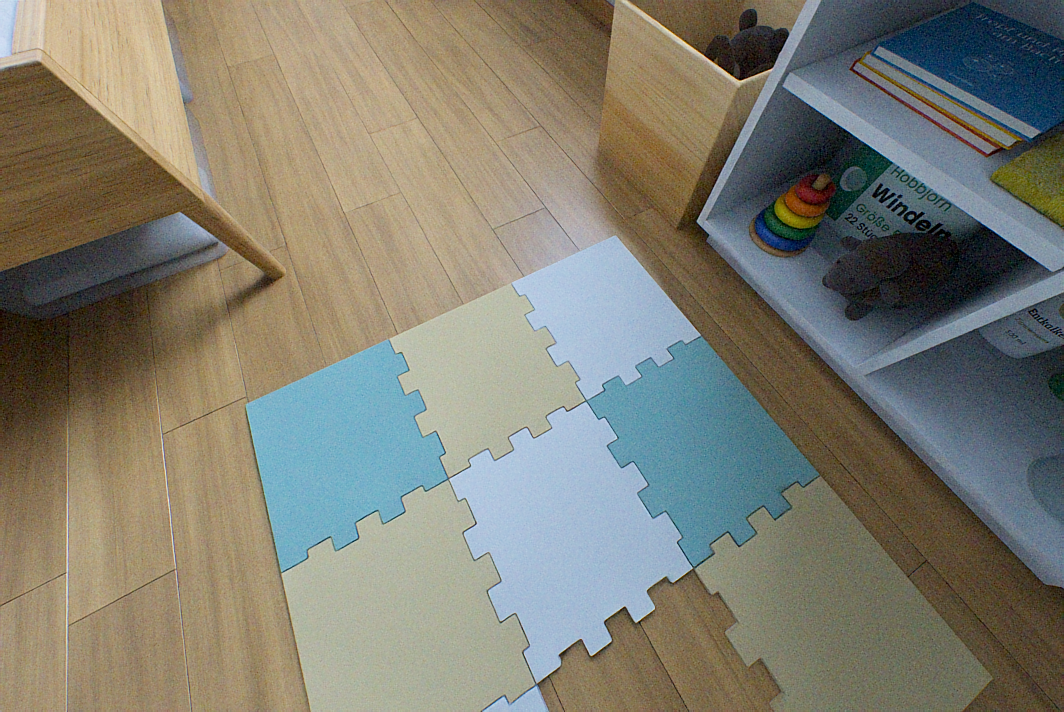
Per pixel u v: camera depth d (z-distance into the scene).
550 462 0.566
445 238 0.777
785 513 0.535
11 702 0.450
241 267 0.743
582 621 0.478
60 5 0.441
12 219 0.444
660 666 0.466
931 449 0.517
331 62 1.071
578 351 0.650
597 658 0.469
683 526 0.527
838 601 0.488
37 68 0.365
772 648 0.466
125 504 0.548
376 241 0.773
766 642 0.469
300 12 1.201
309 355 0.657
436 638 0.470
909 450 0.584
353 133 0.929
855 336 0.587
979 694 0.454
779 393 0.626
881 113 0.421
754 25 0.707
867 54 0.438
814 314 0.605
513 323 0.675
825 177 0.556
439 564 0.506
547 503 0.540
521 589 0.493
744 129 0.538
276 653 0.471
